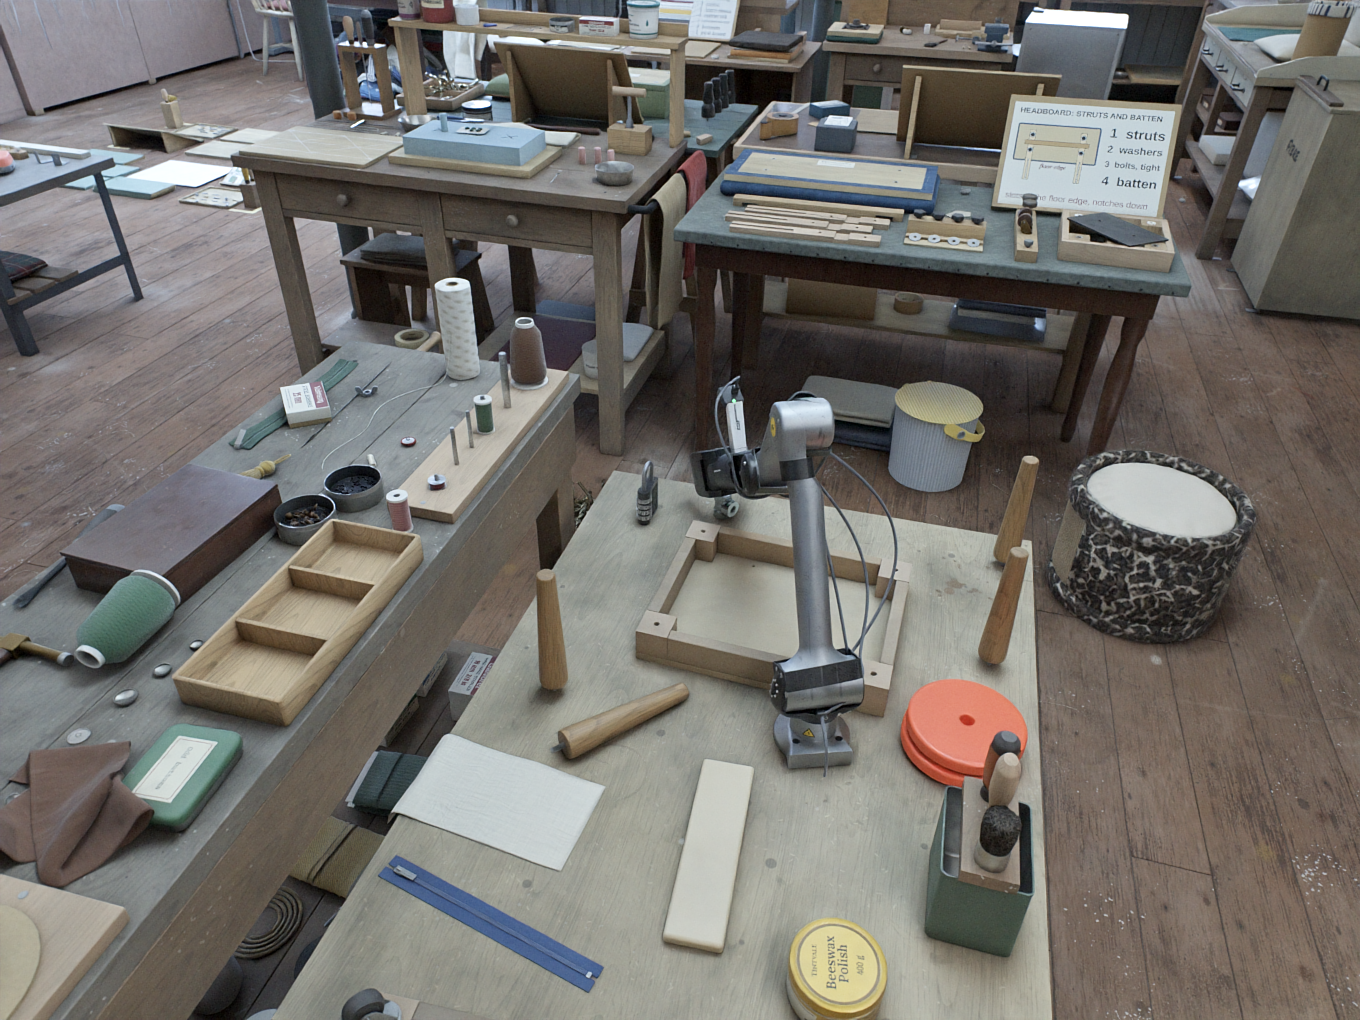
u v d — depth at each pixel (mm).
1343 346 3898
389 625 1179
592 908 1145
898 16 4828
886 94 5931
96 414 3268
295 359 3632
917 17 4809
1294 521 2903
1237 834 1993
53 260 4349
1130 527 2314
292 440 1496
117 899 864
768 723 1385
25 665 1094
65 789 951
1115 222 2548
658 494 1855
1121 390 2590
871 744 1357
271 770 992
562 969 1083
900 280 2581
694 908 1130
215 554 1217
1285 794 2080
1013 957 1109
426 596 1261
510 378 1640
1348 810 2052
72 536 2722
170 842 911
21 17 6090
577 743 1304
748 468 1469
